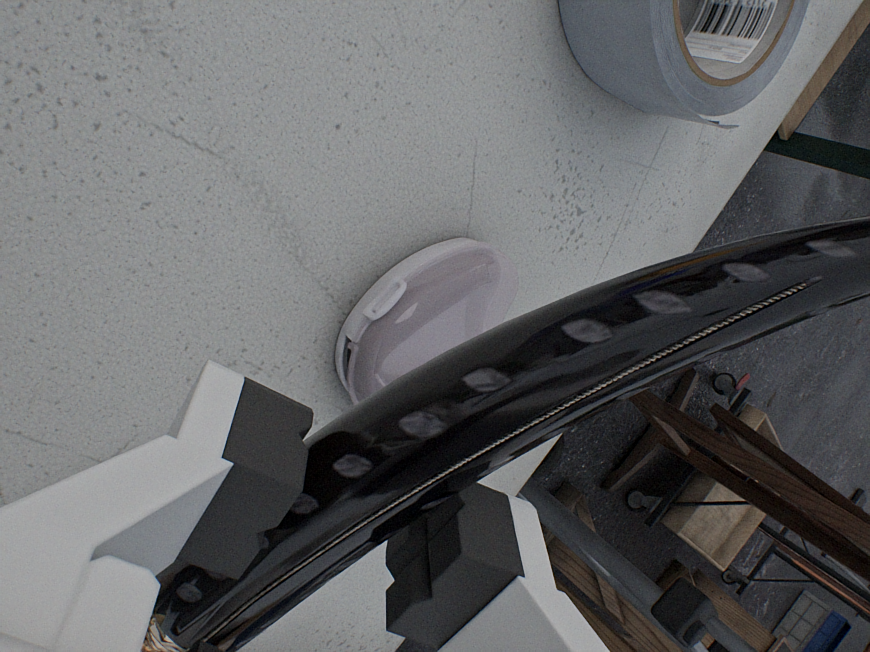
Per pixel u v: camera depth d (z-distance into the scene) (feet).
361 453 0.264
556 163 0.934
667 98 0.819
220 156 0.666
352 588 1.065
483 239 0.914
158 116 0.615
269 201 0.716
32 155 0.566
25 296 0.611
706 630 2.429
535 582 0.265
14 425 0.652
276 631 1.005
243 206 0.702
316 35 0.669
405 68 0.742
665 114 0.924
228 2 0.607
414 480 0.258
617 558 2.712
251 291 0.748
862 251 0.213
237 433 0.239
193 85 0.622
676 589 2.508
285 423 0.259
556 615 0.254
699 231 1.211
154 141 0.623
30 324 0.624
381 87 0.735
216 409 0.242
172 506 0.200
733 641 2.431
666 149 1.060
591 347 0.233
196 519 0.235
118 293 0.662
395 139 0.773
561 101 0.892
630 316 0.230
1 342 0.614
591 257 1.061
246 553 0.251
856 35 4.272
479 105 0.819
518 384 0.241
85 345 0.664
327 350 0.842
